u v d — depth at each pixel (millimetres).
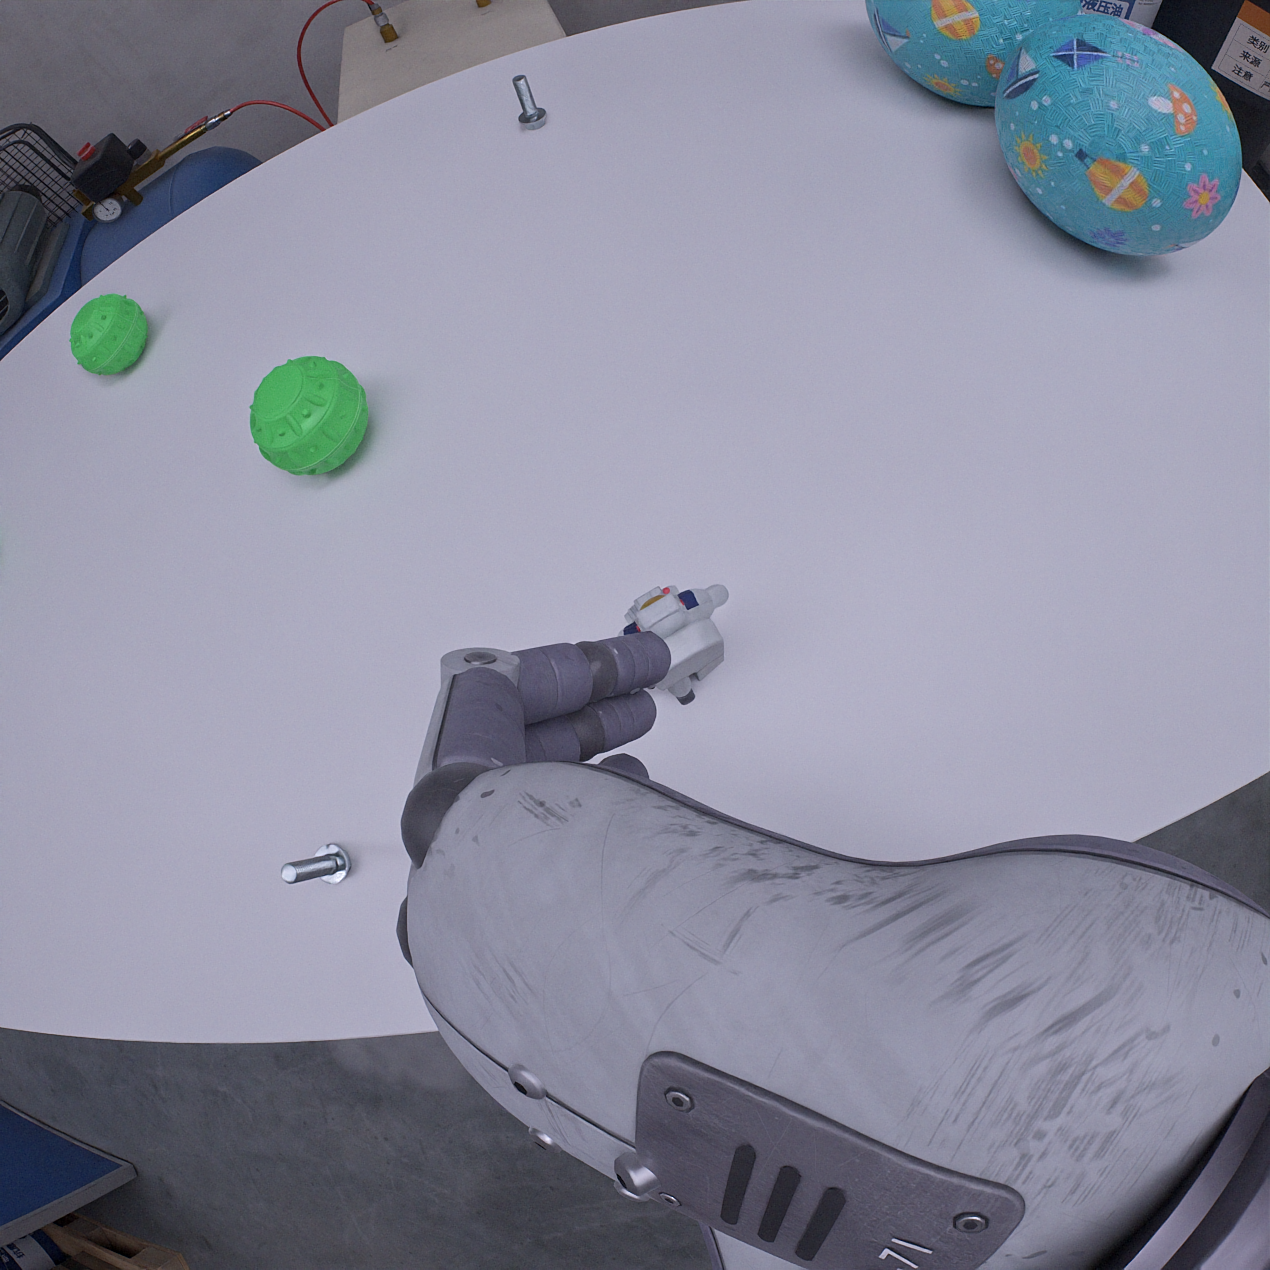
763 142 387
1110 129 219
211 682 389
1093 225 286
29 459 472
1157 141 206
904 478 338
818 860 65
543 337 385
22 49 515
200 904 368
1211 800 282
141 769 391
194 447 423
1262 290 310
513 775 81
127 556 421
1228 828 941
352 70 792
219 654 391
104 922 381
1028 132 265
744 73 403
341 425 350
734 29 416
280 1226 1109
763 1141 51
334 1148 1123
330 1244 1086
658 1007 58
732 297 370
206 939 364
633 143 404
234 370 429
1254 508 297
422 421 390
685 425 361
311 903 356
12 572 452
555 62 436
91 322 390
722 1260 124
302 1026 346
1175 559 305
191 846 375
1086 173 252
